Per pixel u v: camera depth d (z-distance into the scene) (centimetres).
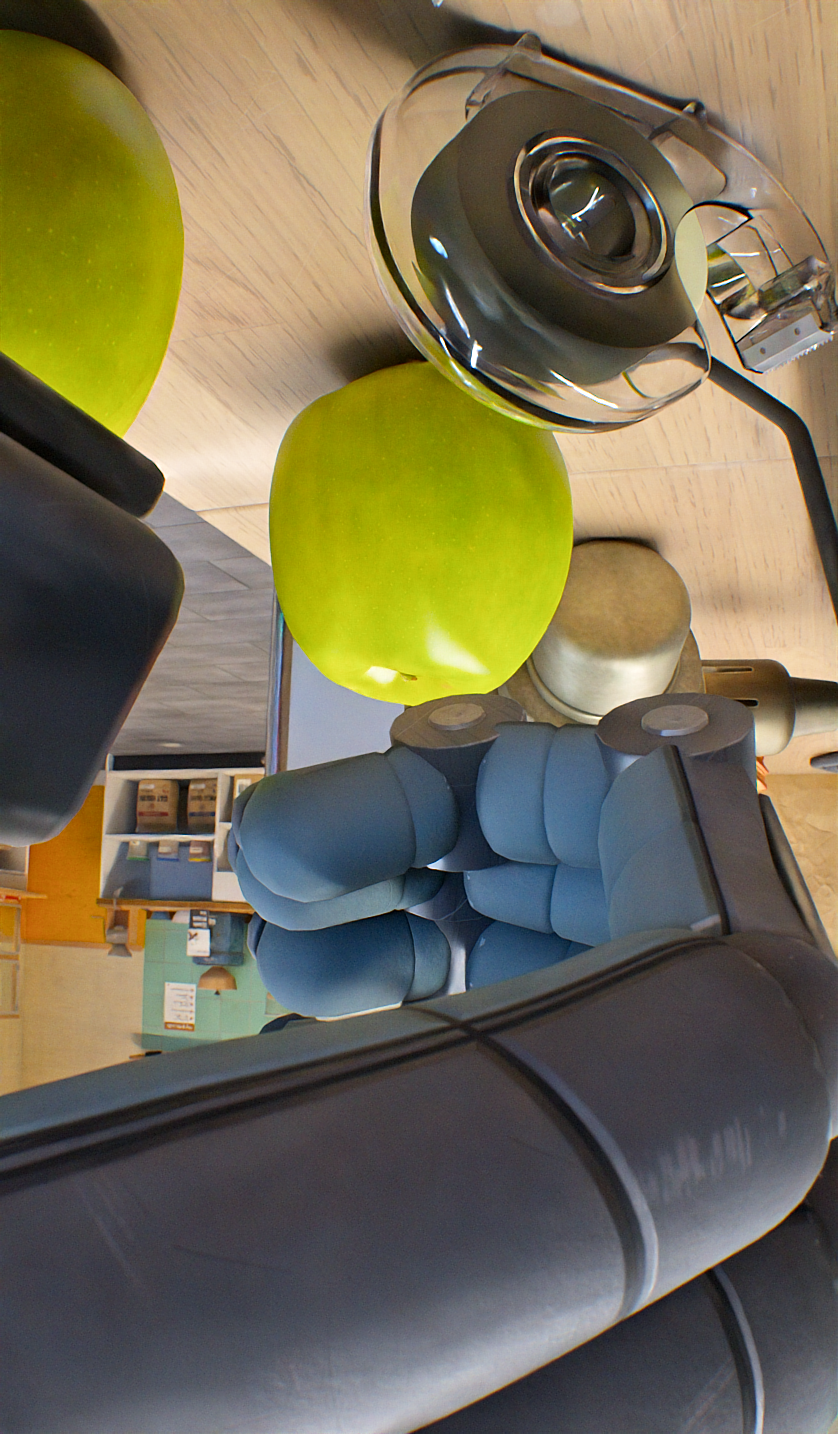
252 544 52.5
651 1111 7.0
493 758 12.9
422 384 32.3
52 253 18.4
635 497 45.8
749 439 40.0
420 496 31.3
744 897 9.4
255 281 31.1
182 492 46.5
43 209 18.2
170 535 332.2
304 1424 6.0
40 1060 758.7
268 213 27.9
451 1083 7.0
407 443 31.5
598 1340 7.3
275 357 35.4
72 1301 5.7
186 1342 5.8
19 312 18.2
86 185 18.8
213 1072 7.0
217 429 40.7
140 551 9.6
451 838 13.1
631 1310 7.2
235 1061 7.1
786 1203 7.5
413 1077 7.0
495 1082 7.0
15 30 20.8
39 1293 5.7
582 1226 6.7
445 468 31.4
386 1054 7.2
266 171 26.1
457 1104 6.9
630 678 48.5
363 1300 6.1
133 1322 5.7
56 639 9.0
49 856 783.6
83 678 9.5
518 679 52.6
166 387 37.4
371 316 32.9
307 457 33.0
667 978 7.7
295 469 33.3
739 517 47.4
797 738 94.5
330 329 33.7
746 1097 7.2
